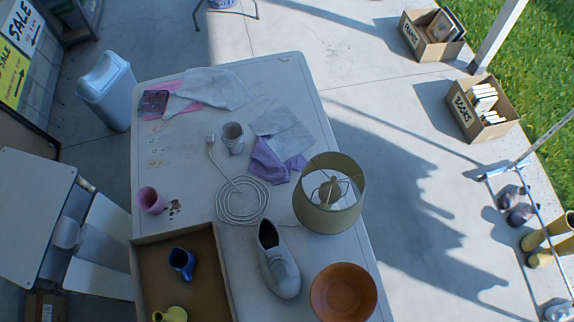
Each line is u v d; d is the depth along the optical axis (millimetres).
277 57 1335
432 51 2211
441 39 2313
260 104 1220
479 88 1902
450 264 1632
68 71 2343
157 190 1059
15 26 1736
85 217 904
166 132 1167
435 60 2313
